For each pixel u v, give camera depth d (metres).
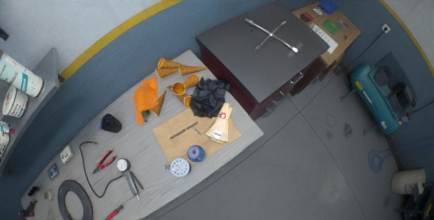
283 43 0.814
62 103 0.595
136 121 0.829
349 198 1.379
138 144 0.794
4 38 0.178
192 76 0.821
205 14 0.760
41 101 0.313
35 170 0.703
